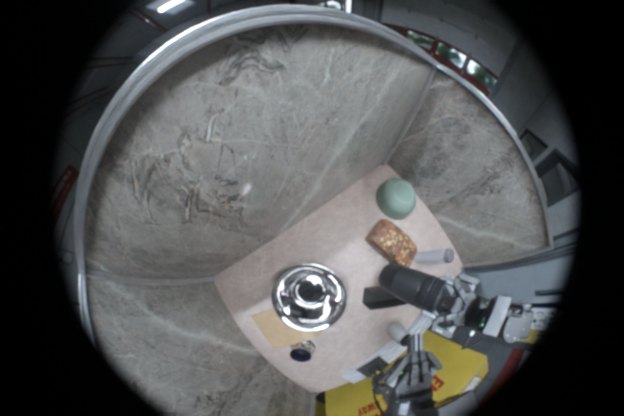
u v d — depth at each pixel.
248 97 0.108
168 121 0.061
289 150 0.220
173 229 0.149
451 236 0.487
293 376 0.225
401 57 0.139
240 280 0.484
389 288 0.221
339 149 0.320
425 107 0.341
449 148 0.342
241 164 0.176
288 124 0.174
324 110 0.190
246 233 0.359
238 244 0.382
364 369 0.214
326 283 0.482
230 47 0.050
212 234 0.248
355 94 0.192
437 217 0.558
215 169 0.150
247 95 0.106
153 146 0.061
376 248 0.497
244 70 0.080
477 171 0.250
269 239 0.542
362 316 0.404
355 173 0.562
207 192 0.165
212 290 0.413
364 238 0.564
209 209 0.192
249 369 0.163
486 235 0.246
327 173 0.388
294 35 0.068
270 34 0.058
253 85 0.100
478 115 0.148
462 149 0.285
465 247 0.392
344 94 0.180
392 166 0.718
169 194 0.111
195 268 0.299
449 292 0.336
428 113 0.346
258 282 0.485
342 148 0.325
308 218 0.616
